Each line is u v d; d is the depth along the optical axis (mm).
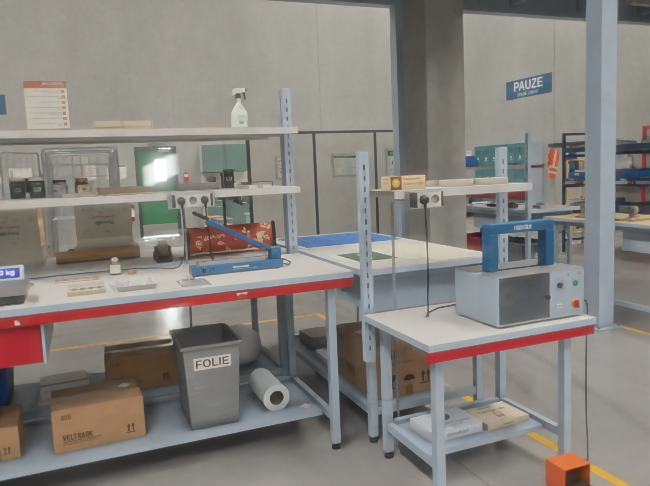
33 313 2335
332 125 15432
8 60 12579
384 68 15837
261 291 2682
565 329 2528
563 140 8859
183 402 3064
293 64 14898
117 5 13271
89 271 3198
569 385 2651
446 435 2659
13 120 12714
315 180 9422
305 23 14919
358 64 15550
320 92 15230
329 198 9541
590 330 2582
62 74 12985
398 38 7487
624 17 8830
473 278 2578
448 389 3272
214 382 2890
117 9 13279
